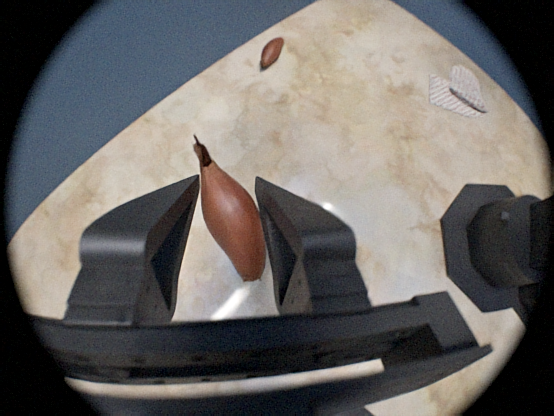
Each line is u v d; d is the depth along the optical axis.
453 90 0.409
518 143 0.401
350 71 0.421
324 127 0.389
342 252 0.079
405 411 0.285
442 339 0.065
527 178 0.382
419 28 0.464
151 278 0.073
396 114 0.401
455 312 0.072
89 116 0.311
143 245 0.066
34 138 0.263
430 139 0.391
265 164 0.369
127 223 0.071
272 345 0.058
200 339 0.057
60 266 0.318
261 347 0.058
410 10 0.471
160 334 0.056
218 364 0.073
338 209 0.354
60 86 0.248
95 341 0.051
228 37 0.391
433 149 0.386
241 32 0.403
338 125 0.391
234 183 0.130
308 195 0.358
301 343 0.060
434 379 0.065
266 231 0.123
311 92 0.406
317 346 0.065
